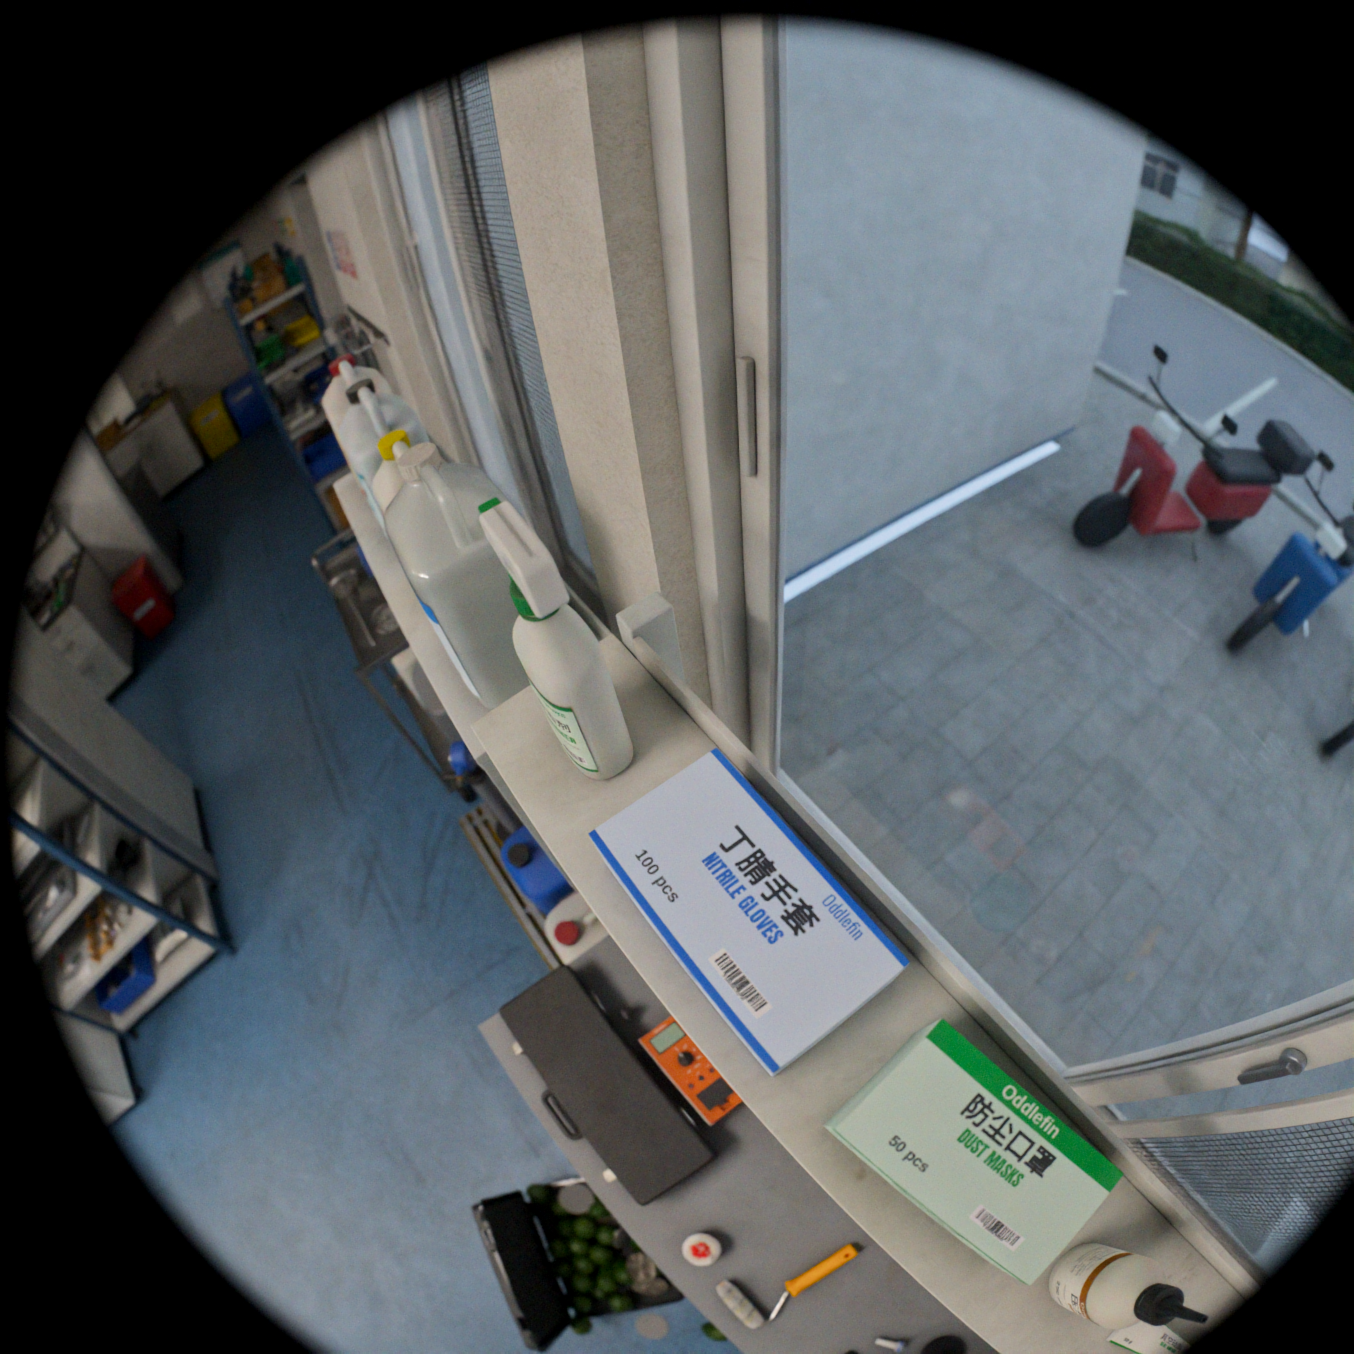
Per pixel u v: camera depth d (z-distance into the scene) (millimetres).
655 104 270
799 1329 848
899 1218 386
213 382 3943
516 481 1101
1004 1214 316
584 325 458
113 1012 1644
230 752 2535
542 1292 1335
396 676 2492
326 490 3001
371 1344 1260
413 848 2282
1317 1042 316
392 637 1726
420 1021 1946
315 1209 1532
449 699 806
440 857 2263
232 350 3868
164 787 2074
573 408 581
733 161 310
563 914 1703
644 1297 1433
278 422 2354
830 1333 840
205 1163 1537
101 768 1584
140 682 2840
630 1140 995
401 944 2088
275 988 1968
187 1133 1589
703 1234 937
